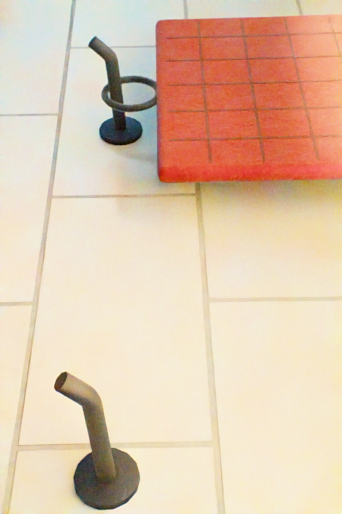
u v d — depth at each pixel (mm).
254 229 416
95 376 350
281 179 406
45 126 484
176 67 471
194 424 332
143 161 458
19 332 369
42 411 338
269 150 412
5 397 343
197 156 410
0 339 366
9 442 328
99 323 372
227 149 414
